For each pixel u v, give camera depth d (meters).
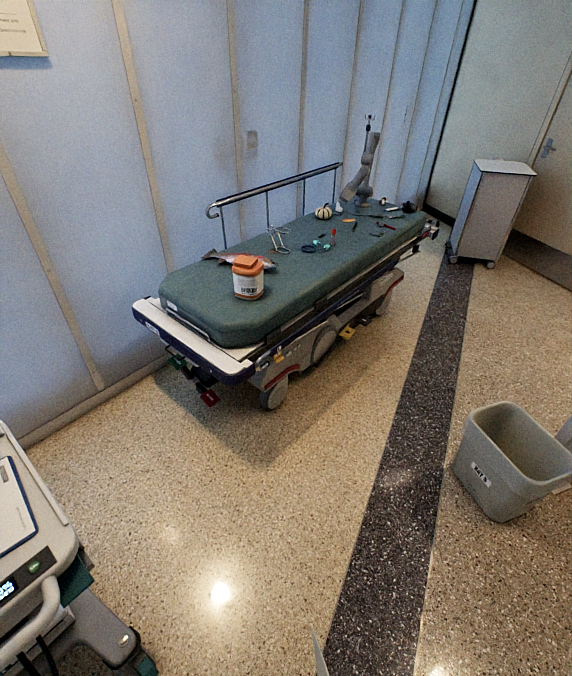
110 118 1.525
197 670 1.211
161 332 1.699
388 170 3.596
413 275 3.367
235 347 1.594
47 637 1.084
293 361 1.992
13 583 0.621
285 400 2.147
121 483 1.725
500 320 2.820
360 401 2.149
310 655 1.245
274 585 1.406
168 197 1.884
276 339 1.678
